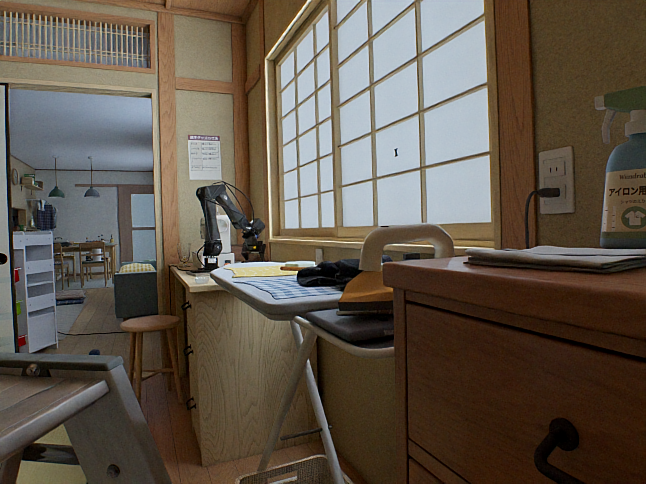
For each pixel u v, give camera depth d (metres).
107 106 4.768
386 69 1.363
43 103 4.540
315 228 1.992
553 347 0.287
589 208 0.715
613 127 0.670
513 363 0.320
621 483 0.244
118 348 3.343
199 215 2.796
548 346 0.291
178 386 2.207
